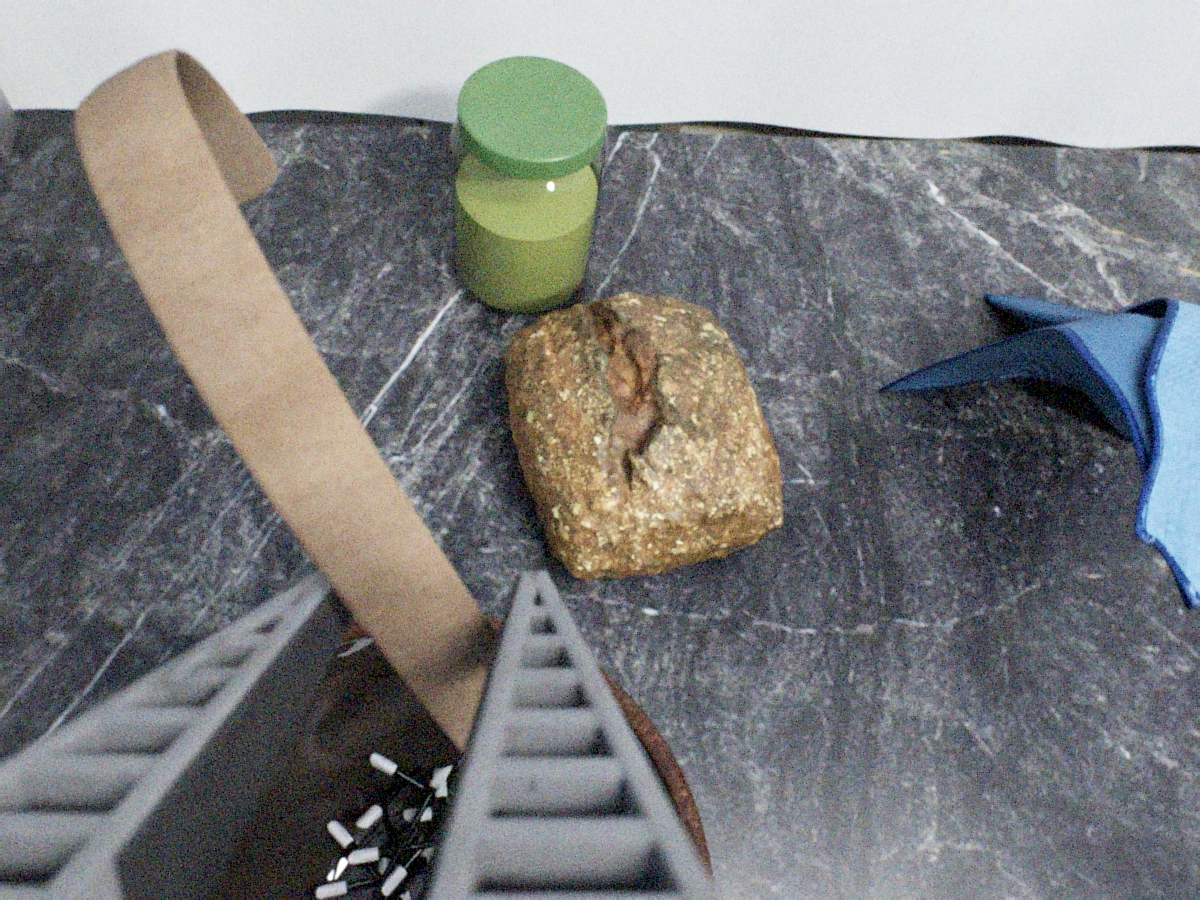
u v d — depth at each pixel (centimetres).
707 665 50.3
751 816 46.8
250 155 17.8
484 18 58.9
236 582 48.9
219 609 48.1
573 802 9.5
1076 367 56.5
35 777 9.5
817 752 48.8
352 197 62.2
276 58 61.3
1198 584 40.3
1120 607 55.3
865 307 63.7
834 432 58.5
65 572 47.9
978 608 54.1
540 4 58.5
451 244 61.4
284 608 13.8
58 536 48.7
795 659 51.1
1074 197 71.9
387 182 63.2
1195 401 44.7
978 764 49.7
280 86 63.4
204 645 12.5
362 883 41.1
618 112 67.8
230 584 48.8
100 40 57.8
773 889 45.3
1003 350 55.1
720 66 65.8
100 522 49.4
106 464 51.0
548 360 49.9
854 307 63.5
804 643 51.6
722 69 66.1
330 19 59.0
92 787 9.5
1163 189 73.9
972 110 70.8
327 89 64.0
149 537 49.4
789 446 57.5
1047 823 48.6
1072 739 51.0
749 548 53.9
